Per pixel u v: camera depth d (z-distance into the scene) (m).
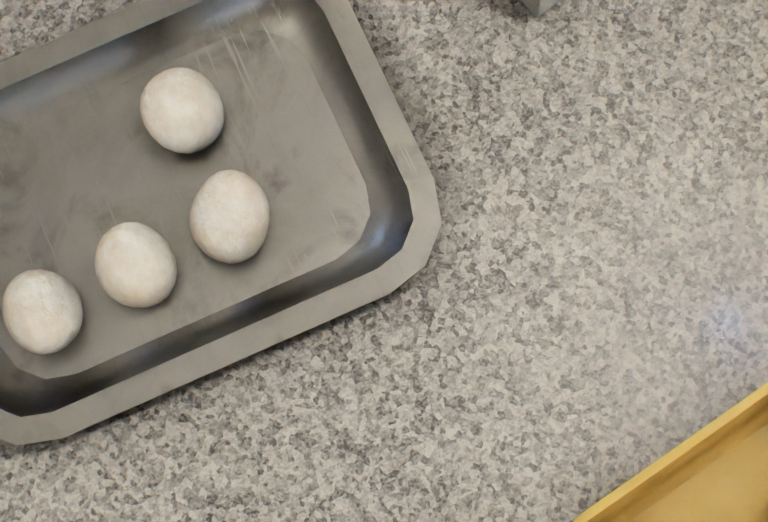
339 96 1.018
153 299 0.976
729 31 1.030
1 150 1.018
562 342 0.991
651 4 1.034
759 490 0.970
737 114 1.019
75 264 1.003
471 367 0.988
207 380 0.989
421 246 0.981
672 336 0.991
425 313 0.995
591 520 0.912
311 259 1.002
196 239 0.981
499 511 0.971
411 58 1.028
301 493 0.974
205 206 0.971
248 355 0.969
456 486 0.974
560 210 1.007
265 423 0.983
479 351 0.990
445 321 0.994
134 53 1.022
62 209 1.010
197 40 1.029
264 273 1.000
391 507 0.972
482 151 1.015
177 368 0.968
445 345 0.991
